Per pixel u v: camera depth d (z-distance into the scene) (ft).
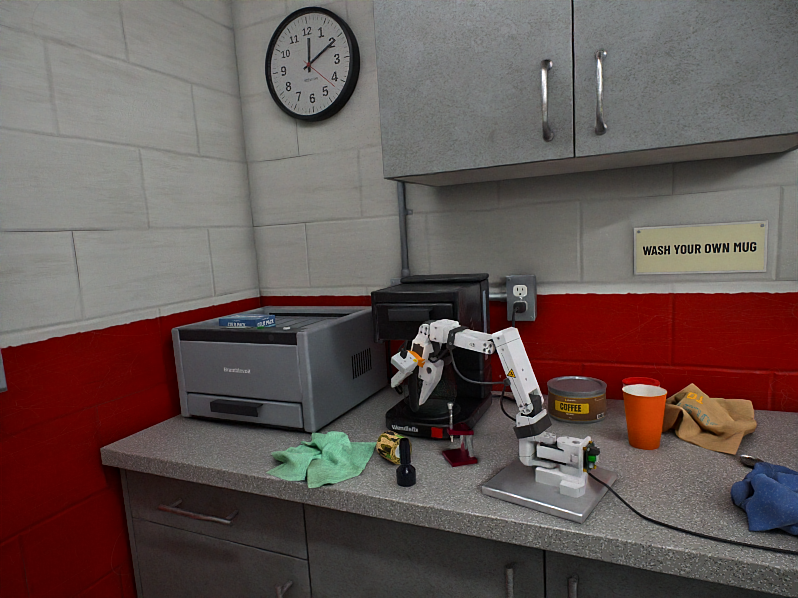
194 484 3.696
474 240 4.544
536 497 2.695
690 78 2.886
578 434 3.586
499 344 2.871
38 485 3.543
